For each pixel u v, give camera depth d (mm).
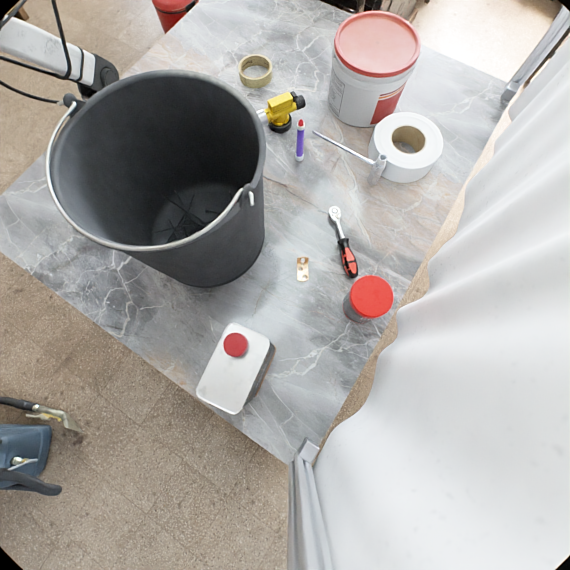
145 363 1370
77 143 419
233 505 1212
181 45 802
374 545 236
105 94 419
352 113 688
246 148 501
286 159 697
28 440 1135
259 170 379
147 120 485
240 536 1182
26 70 1875
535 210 339
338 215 633
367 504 282
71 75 547
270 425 541
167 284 616
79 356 1381
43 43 483
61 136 397
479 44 1896
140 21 1982
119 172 507
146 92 446
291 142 710
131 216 556
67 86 1832
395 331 1401
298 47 795
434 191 671
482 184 597
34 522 1198
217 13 834
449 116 728
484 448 214
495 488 189
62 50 515
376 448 365
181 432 1289
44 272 626
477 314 327
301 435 536
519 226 363
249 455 1262
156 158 554
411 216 654
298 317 595
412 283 1464
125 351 1386
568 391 167
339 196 669
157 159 557
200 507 1211
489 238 420
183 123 509
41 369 1366
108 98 425
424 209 658
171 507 1212
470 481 211
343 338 583
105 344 1396
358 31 619
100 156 462
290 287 612
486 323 301
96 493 1227
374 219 653
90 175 449
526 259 265
